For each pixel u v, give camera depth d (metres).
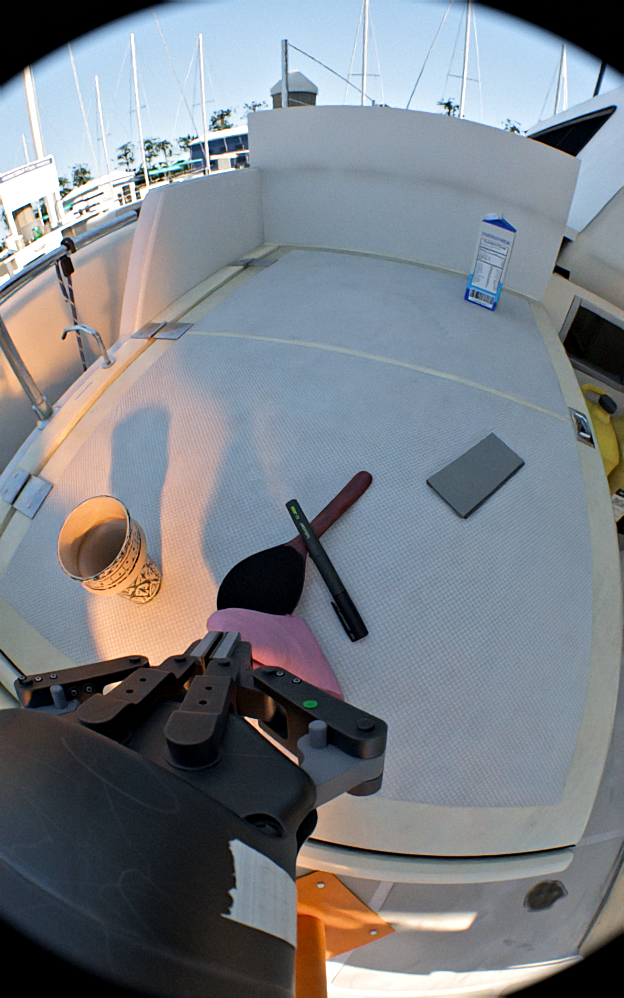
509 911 0.345
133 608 0.318
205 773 0.058
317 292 0.684
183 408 0.473
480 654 0.296
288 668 0.208
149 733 0.070
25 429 0.782
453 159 0.547
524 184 0.523
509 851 0.171
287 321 0.605
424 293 0.707
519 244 0.699
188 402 0.480
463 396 0.493
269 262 0.810
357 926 0.393
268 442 0.435
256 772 0.061
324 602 0.329
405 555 0.355
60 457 0.432
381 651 0.303
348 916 0.421
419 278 0.767
